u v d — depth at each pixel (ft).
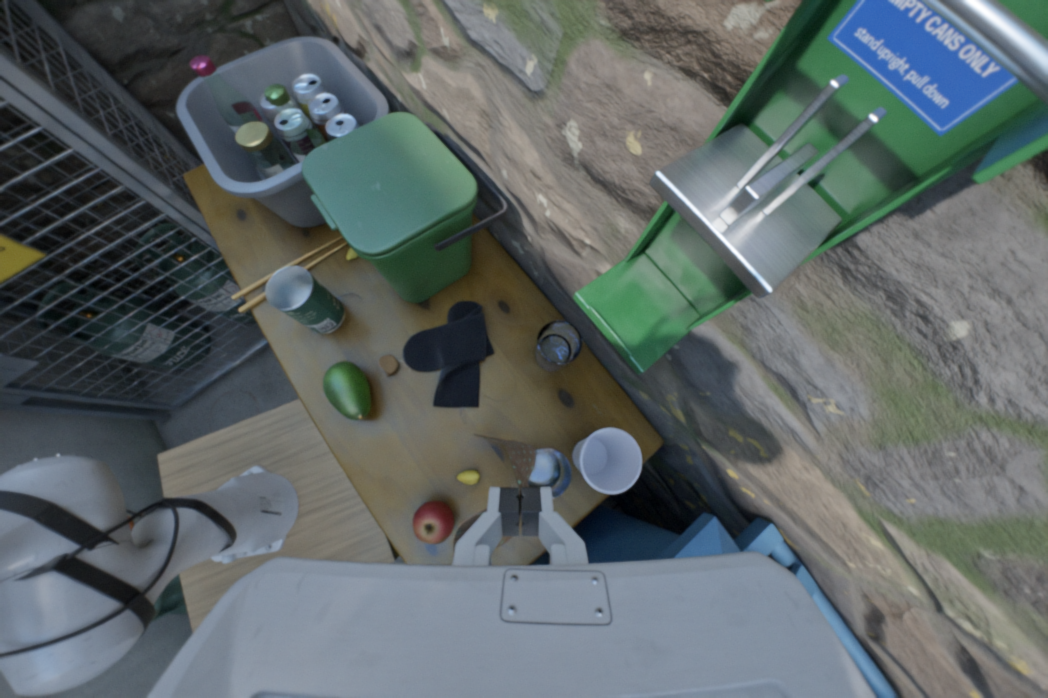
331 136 1.647
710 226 0.469
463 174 1.304
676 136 0.697
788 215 0.493
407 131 1.344
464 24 0.997
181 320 3.806
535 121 1.049
